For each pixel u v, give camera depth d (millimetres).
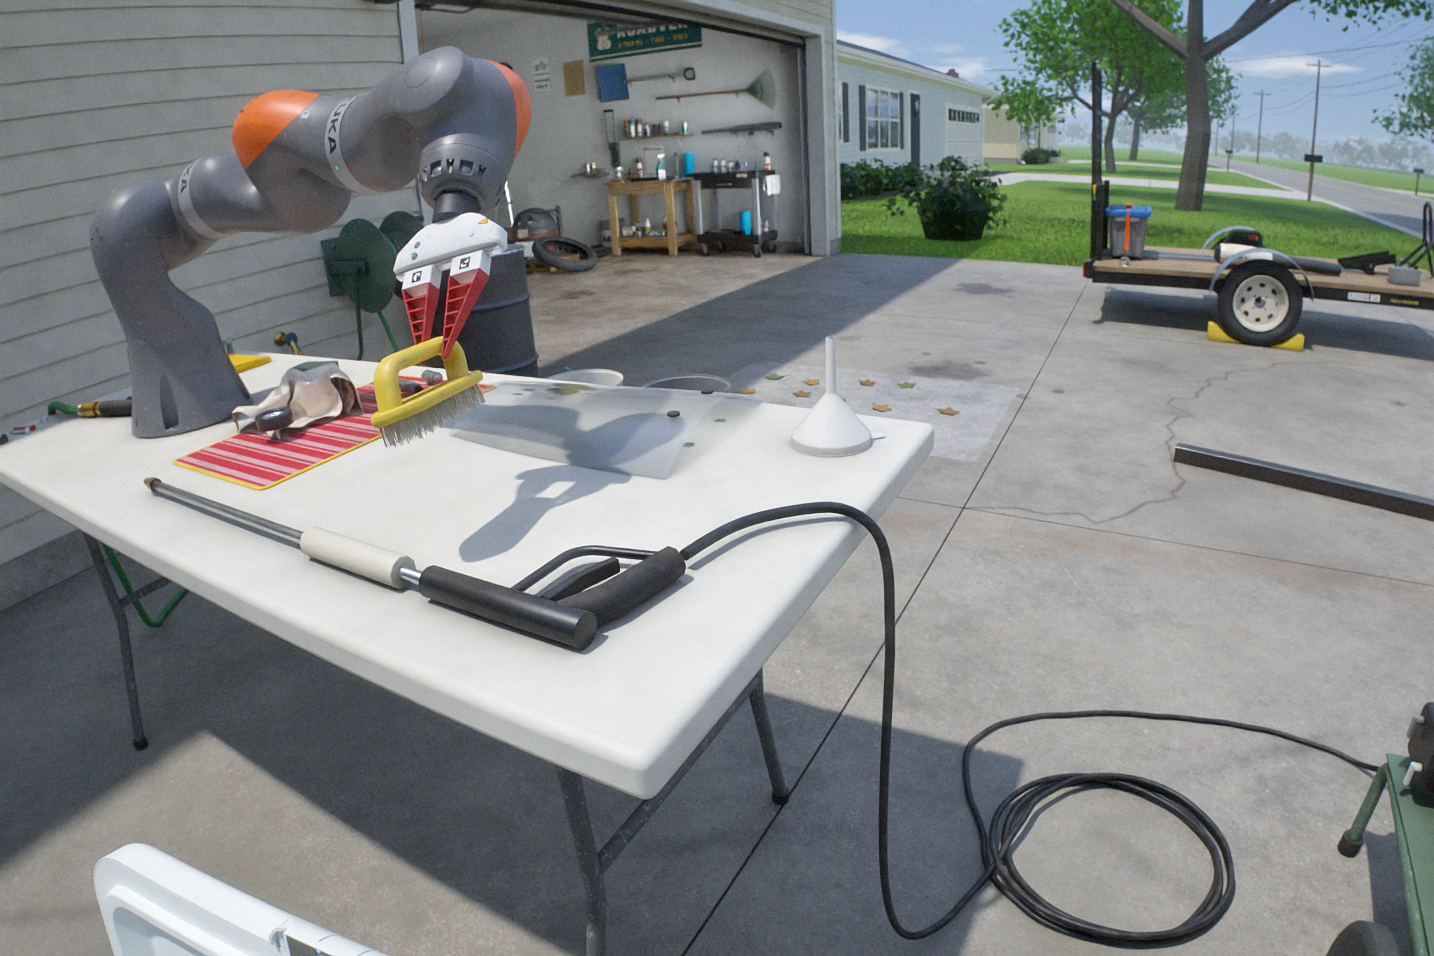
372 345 3433
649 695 600
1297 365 3996
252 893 1236
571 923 1214
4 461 1215
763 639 682
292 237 2976
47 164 2062
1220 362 4061
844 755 1565
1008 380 3832
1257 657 1731
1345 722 1486
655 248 9101
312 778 1519
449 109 831
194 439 1242
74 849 1282
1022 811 1388
